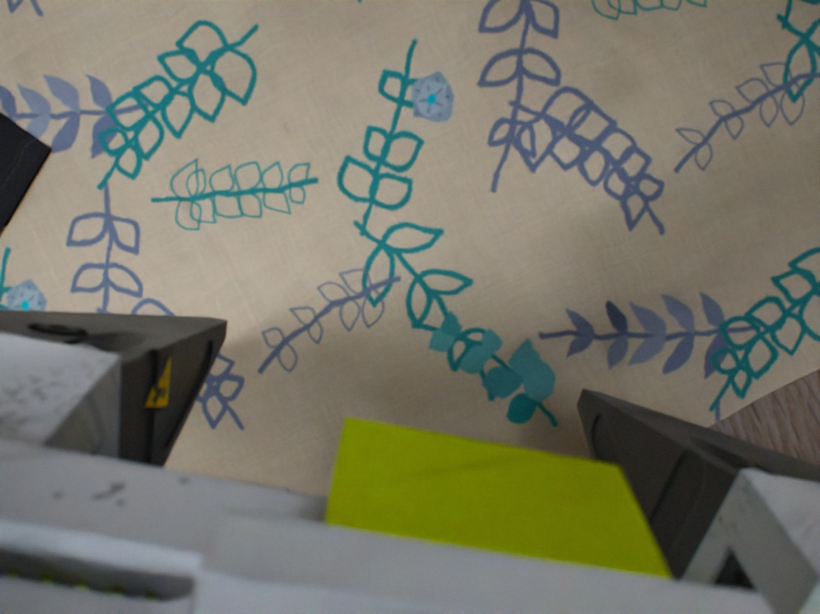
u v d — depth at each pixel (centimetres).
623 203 21.1
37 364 7.5
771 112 21.4
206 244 22.5
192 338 11.6
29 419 6.6
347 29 21.7
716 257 21.8
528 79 21.0
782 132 21.5
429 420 22.7
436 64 21.7
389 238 22.2
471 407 22.6
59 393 7.1
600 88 20.9
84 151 22.3
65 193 22.5
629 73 21.3
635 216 21.2
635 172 21.1
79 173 22.4
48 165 22.4
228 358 22.8
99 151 22.3
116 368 8.0
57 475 5.9
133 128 22.2
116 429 8.4
